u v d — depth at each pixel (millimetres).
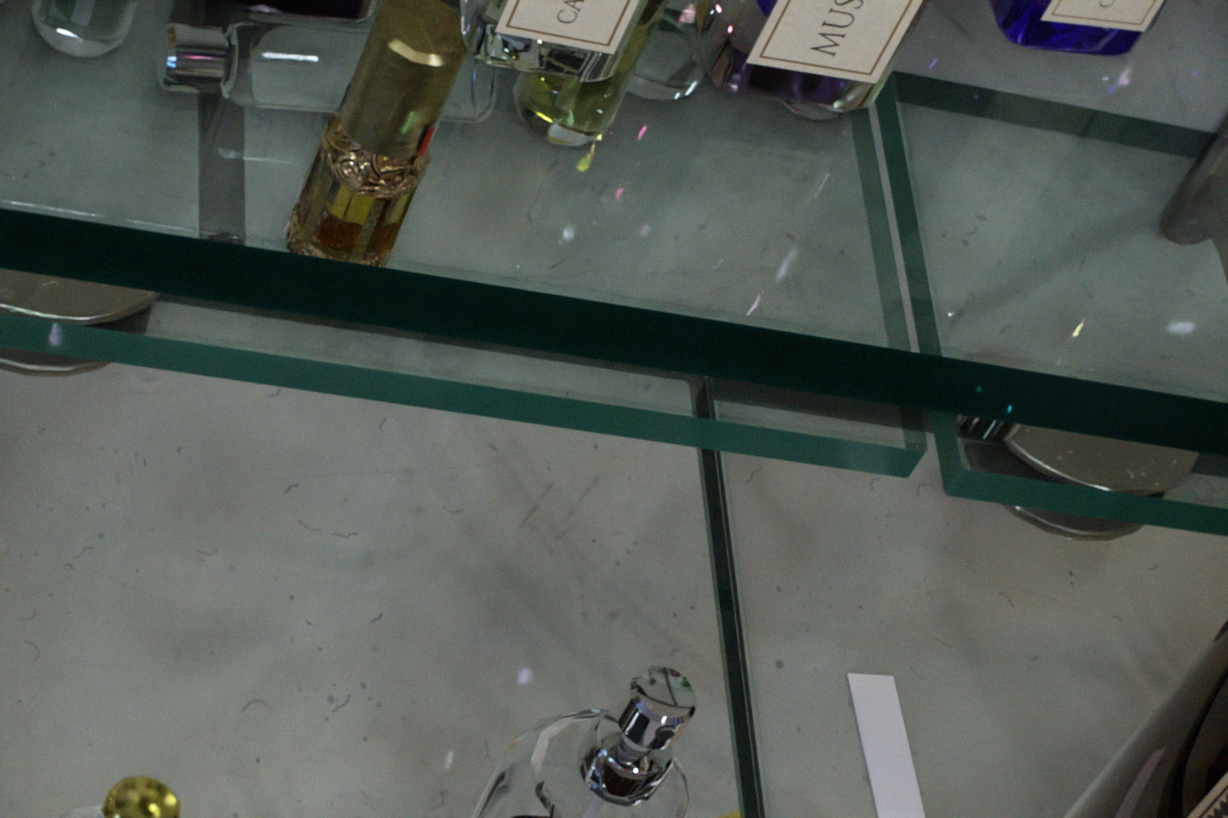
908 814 797
